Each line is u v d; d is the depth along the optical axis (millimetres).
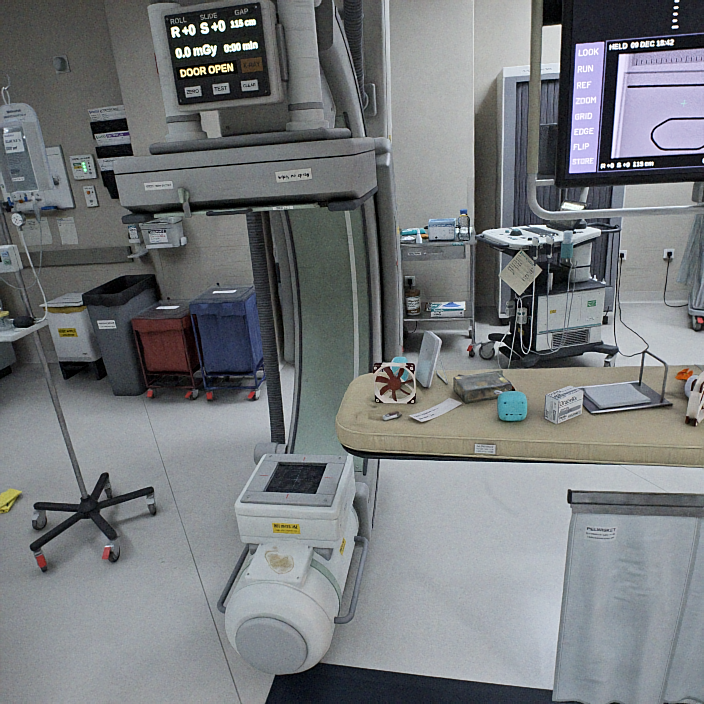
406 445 1472
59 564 2324
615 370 1710
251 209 1298
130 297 3731
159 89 3520
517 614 1912
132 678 1785
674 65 1887
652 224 4742
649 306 4876
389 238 2380
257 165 1262
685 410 1447
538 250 3149
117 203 4073
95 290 3799
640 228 4771
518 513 2415
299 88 1307
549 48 4383
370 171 1480
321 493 1733
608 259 4307
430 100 4028
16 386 4251
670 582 1357
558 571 2081
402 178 4268
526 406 1437
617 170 2041
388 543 2303
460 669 1731
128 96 3569
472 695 1634
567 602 1437
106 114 3742
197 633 1940
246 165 1266
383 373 1826
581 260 3539
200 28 1220
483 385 1585
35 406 3872
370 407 1606
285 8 1250
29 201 4171
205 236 3842
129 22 3396
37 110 3910
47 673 1821
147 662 1839
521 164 4178
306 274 2415
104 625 2000
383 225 2353
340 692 1677
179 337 3660
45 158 1917
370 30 2370
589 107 1978
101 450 3217
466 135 4076
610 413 1466
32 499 2793
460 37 3842
